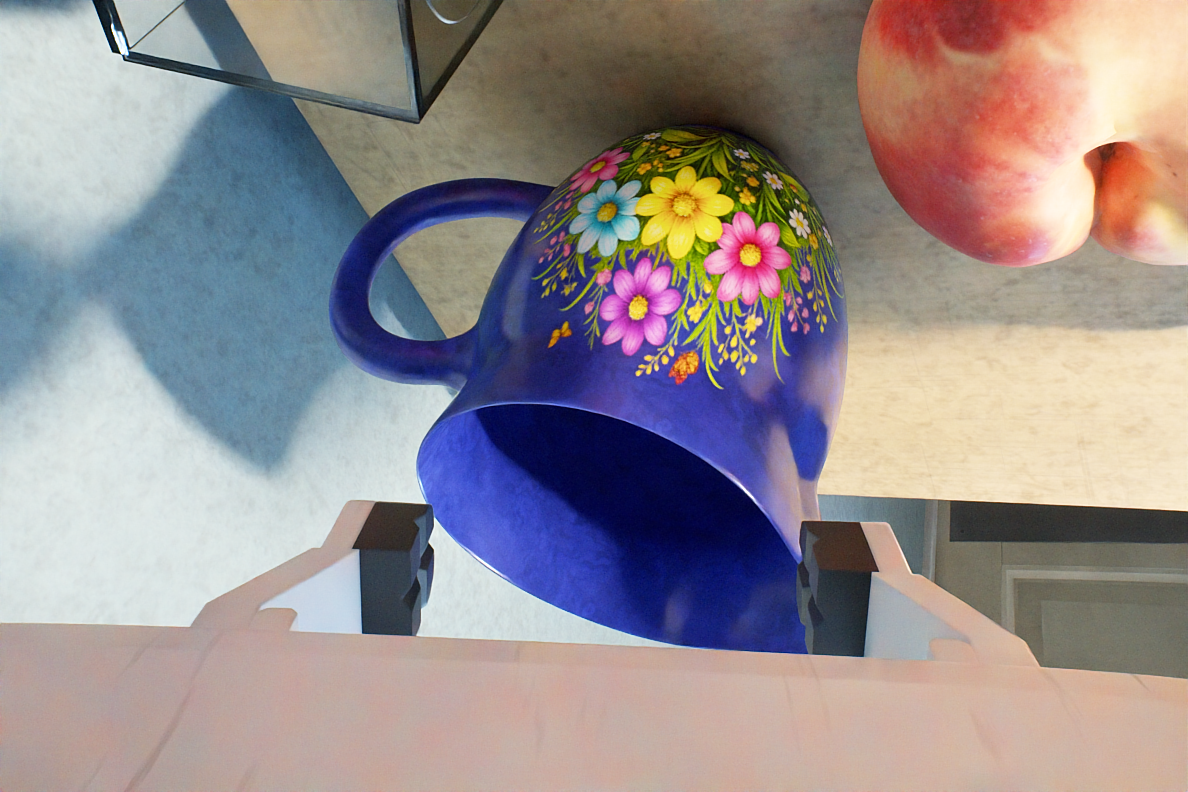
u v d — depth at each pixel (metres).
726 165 0.257
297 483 0.372
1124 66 0.168
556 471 0.287
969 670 0.121
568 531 0.275
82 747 0.106
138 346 0.316
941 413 0.352
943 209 0.199
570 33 0.288
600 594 0.267
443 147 0.335
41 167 0.292
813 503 0.233
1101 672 0.122
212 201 0.347
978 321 0.318
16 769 0.104
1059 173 0.185
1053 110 0.173
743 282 0.228
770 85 0.281
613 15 0.280
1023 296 0.306
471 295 0.385
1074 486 0.358
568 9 0.283
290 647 0.121
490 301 0.251
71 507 0.291
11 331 0.280
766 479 0.207
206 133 0.347
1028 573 1.519
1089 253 0.288
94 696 0.113
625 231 0.235
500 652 0.121
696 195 0.243
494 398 0.210
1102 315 0.302
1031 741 0.109
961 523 1.621
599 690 0.115
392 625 0.161
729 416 0.210
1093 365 0.317
